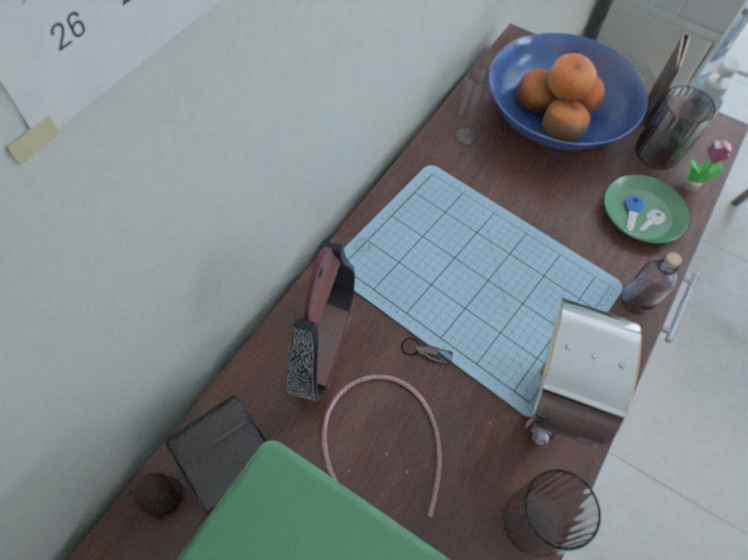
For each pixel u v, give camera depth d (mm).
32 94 312
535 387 665
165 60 384
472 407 654
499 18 995
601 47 875
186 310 570
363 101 684
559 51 896
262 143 538
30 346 407
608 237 775
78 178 370
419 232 764
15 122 313
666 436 1579
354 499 423
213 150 478
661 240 758
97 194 391
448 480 615
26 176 335
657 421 1598
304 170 641
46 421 465
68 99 333
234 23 424
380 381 666
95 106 353
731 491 1513
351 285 681
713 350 1709
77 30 316
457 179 814
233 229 570
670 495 1503
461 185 805
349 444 629
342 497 423
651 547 1441
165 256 494
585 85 799
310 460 620
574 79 795
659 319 717
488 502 605
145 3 346
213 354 674
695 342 1720
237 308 668
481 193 804
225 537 407
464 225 772
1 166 318
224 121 472
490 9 927
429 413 644
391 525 415
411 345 689
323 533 411
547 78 848
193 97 425
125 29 343
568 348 519
